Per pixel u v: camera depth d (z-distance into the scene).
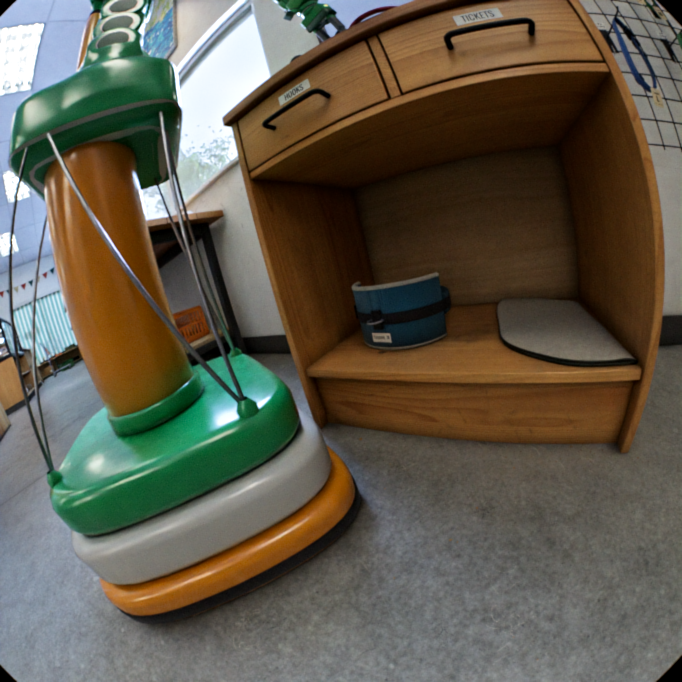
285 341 1.329
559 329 0.447
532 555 0.229
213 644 0.190
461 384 0.460
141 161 0.330
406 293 0.550
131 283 0.294
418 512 0.374
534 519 0.278
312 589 0.281
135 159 0.298
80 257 0.239
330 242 0.732
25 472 0.610
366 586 0.272
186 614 0.214
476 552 0.272
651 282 0.205
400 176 0.747
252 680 0.143
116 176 0.256
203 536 0.249
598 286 0.426
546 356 0.373
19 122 0.108
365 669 0.156
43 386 3.396
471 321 0.650
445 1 0.162
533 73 0.181
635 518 0.174
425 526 0.344
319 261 0.689
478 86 0.240
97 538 0.196
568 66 0.144
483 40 0.186
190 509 0.255
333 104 0.345
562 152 0.438
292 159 0.453
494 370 0.407
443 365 0.477
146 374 0.312
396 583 0.266
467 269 0.759
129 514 0.214
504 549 0.258
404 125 0.380
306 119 0.380
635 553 0.132
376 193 0.811
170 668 0.136
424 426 0.540
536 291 0.662
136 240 0.302
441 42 0.217
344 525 0.352
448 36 0.189
